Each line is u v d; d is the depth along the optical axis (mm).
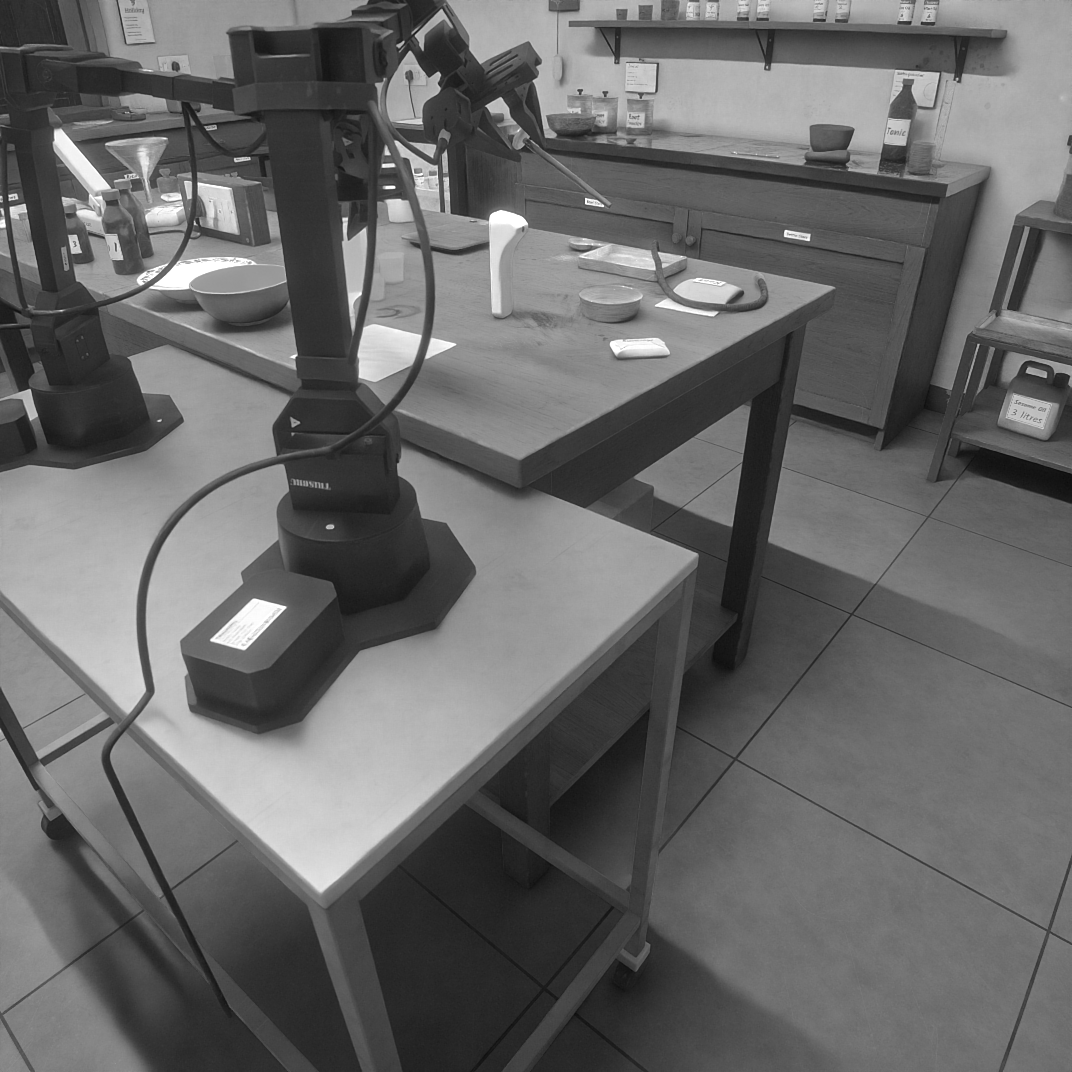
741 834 1436
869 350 2563
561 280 1397
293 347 1125
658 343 1087
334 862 491
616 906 1124
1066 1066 1081
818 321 2635
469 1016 1169
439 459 939
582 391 983
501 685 623
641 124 3030
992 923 1275
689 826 1453
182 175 1709
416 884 1357
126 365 987
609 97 3073
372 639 657
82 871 1368
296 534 656
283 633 594
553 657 650
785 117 2866
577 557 769
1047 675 1770
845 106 2716
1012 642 1867
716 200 2699
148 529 816
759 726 1658
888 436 2718
